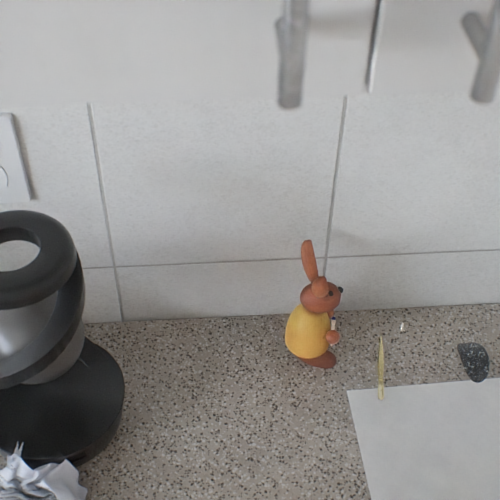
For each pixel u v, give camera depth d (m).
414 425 0.930
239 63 0.412
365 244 0.961
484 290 1.042
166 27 0.394
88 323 1.023
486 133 0.851
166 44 0.401
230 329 1.021
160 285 0.985
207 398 0.950
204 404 0.944
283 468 0.890
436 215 0.935
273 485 0.876
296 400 0.950
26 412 0.880
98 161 0.837
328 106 0.809
